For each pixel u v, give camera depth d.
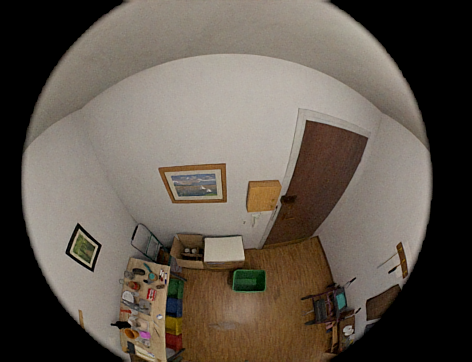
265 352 0.489
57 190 0.319
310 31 0.114
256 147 0.851
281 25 0.137
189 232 1.548
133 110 0.622
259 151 0.871
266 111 0.693
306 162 0.897
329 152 0.832
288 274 1.552
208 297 1.359
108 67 0.206
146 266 1.026
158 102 0.622
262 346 0.607
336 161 0.886
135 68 0.379
